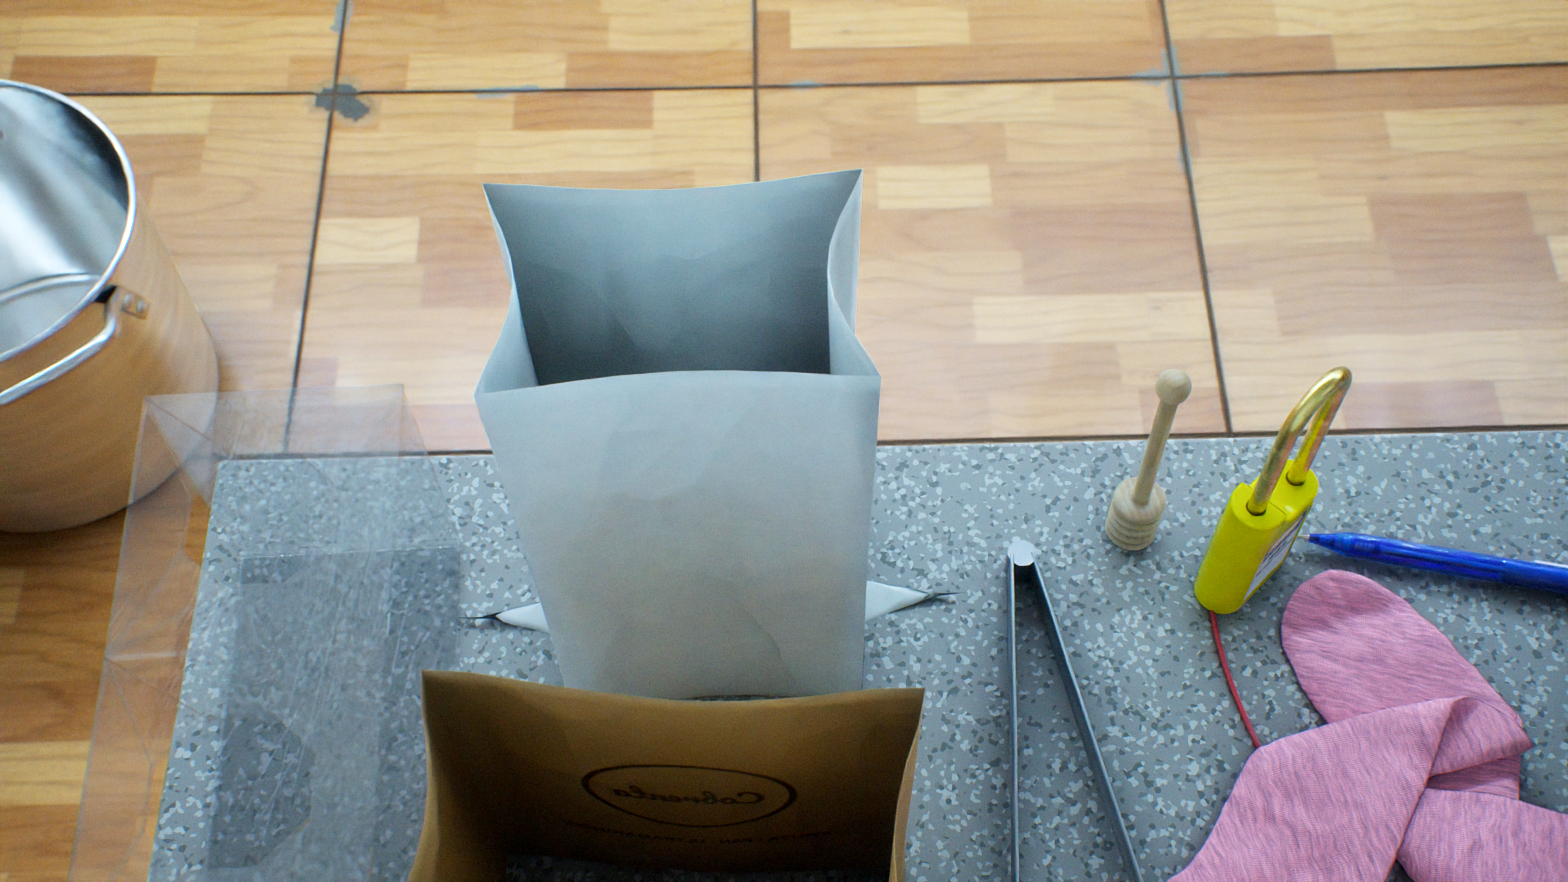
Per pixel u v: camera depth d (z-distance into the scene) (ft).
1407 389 5.751
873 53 6.468
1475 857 2.082
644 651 2.131
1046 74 6.417
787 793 1.849
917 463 2.398
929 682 2.240
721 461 1.759
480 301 5.927
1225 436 5.673
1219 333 5.860
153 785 5.096
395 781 2.177
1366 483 2.382
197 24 6.528
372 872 2.121
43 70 6.415
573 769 1.825
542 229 1.777
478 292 5.945
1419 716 2.159
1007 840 2.139
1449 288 5.946
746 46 6.485
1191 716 2.218
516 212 1.755
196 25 6.526
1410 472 2.390
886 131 6.288
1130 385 5.761
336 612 2.289
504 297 5.935
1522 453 2.405
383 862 2.127
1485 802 2.125
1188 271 5.985
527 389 1.605
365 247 6.036
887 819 1.949
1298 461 2.128
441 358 5.815
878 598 2.288
